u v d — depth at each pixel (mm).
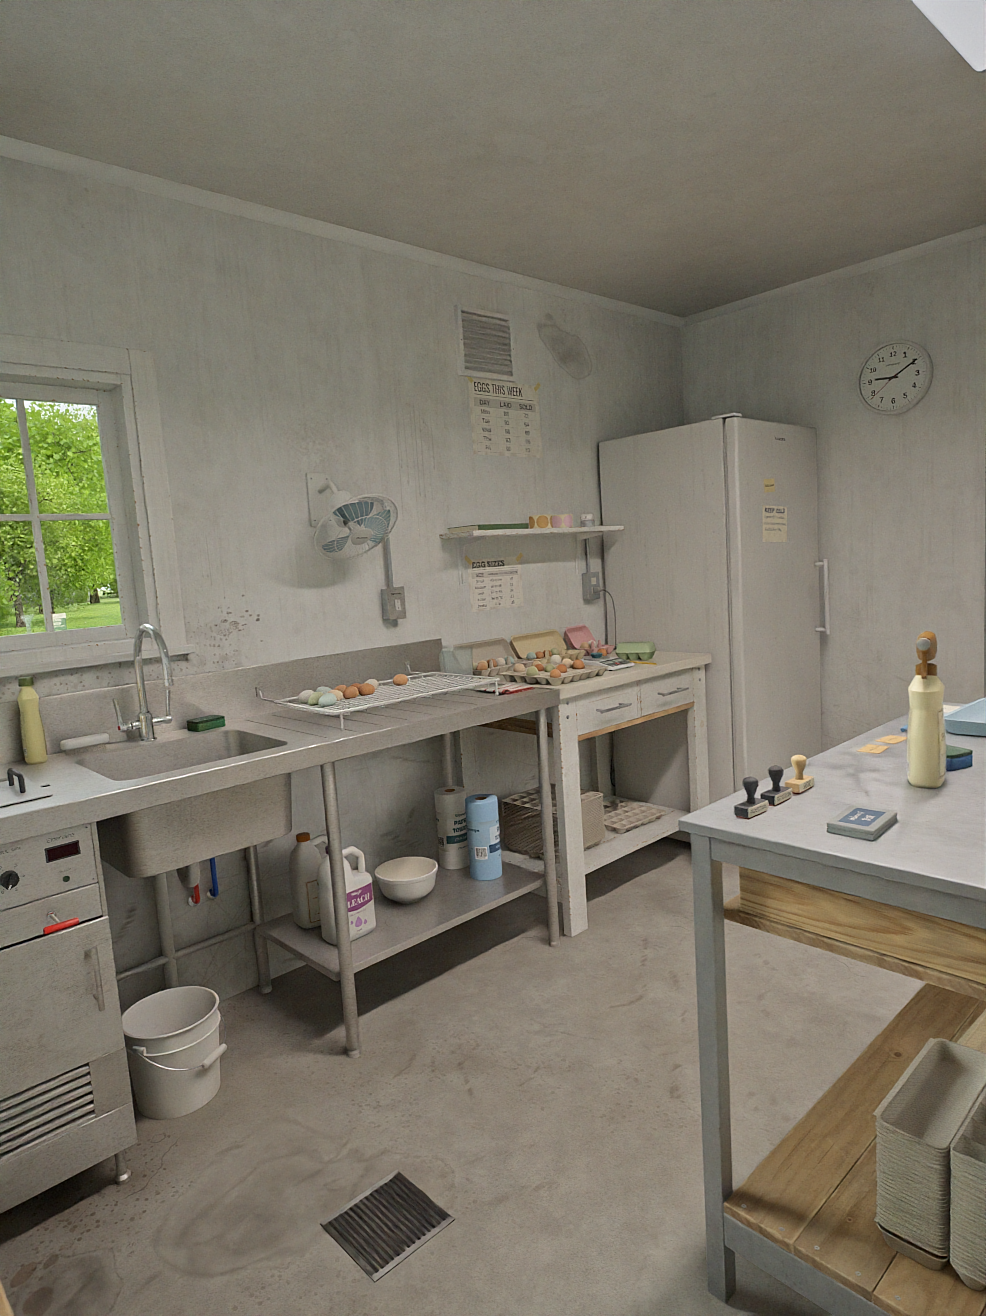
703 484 3326
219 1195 1779
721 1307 1440
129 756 2214
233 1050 2320
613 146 2316
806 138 2344
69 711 2235
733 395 3982
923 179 2669
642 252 3157
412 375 3003
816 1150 1528
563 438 3579
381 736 2219
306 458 2719
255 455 2594
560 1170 1786
